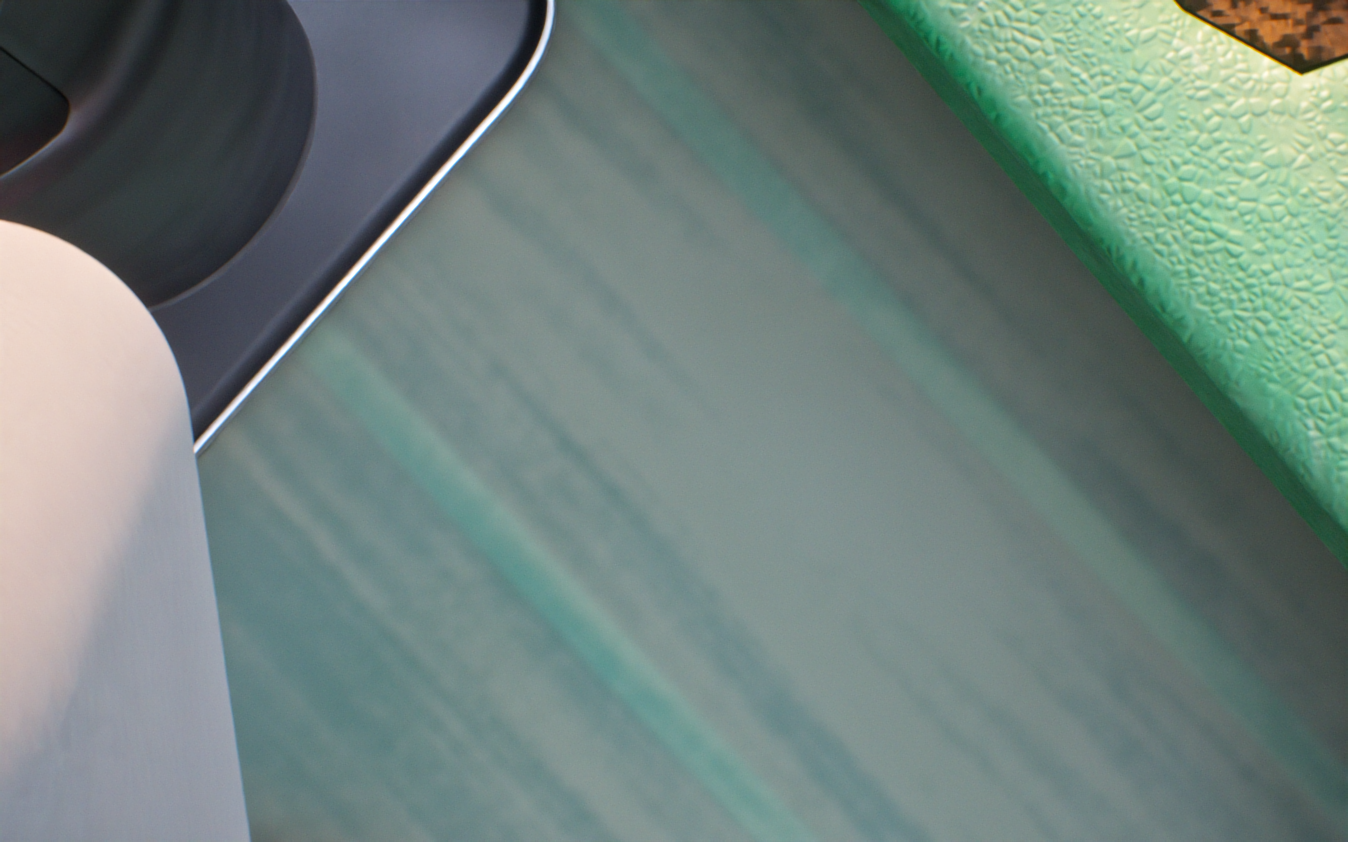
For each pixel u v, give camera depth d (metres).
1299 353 0.278
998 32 0.279
